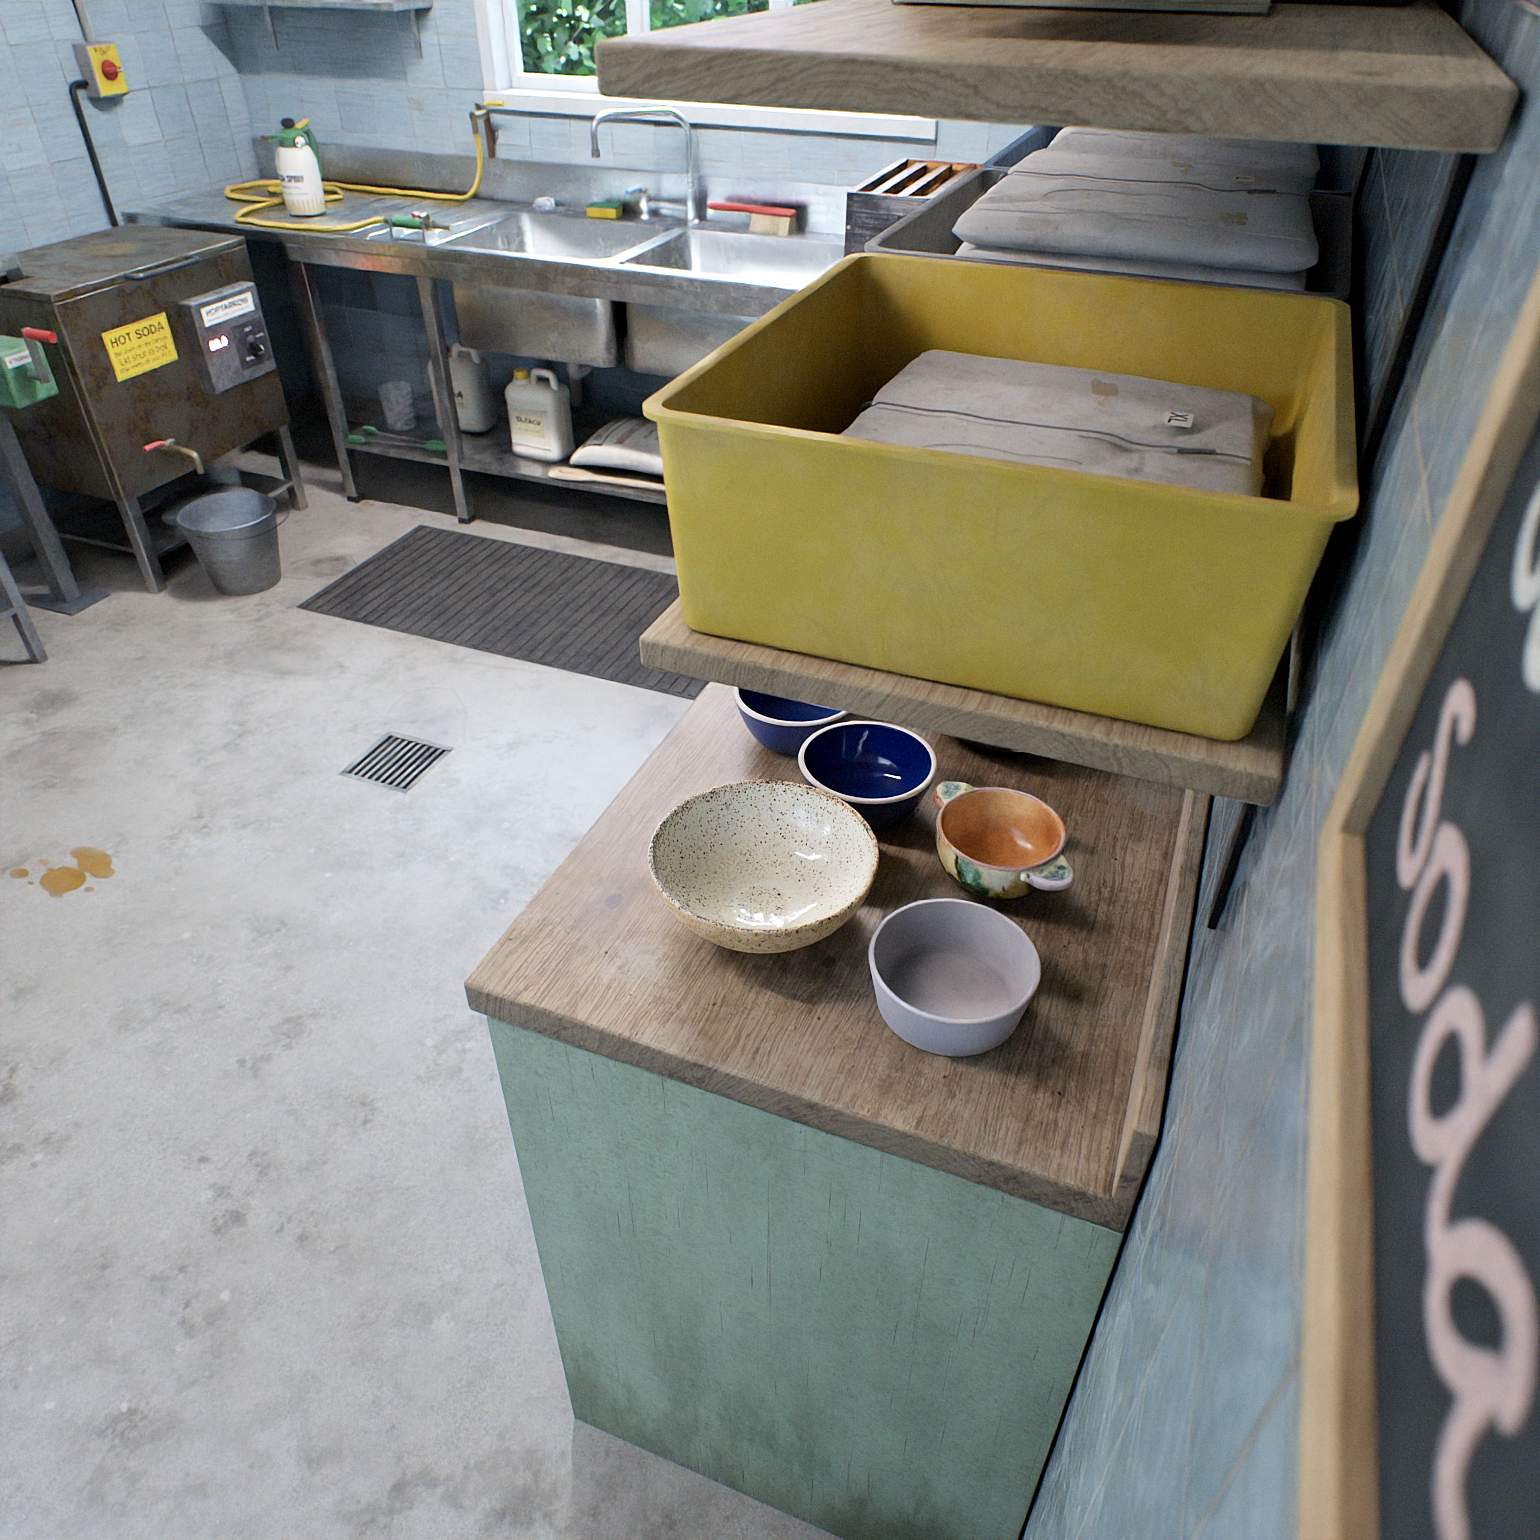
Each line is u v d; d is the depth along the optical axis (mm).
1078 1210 914
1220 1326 447
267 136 3453
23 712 2966
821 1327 1181
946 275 938
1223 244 900
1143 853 1217
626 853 1212
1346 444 623
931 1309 1081
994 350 955
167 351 3296
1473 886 228
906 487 630
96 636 3274
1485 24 597
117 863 2504
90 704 2997
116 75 3480
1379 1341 217
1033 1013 1040
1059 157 1155
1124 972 1081
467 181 3850
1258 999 552
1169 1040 902
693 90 544
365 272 4223
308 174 3580
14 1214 1835
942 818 1156
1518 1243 167
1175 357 907
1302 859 525
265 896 2424
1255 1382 367
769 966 1084
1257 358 887
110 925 2352
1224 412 838
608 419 4062
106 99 3544
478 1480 1529
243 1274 1757
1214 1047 672
